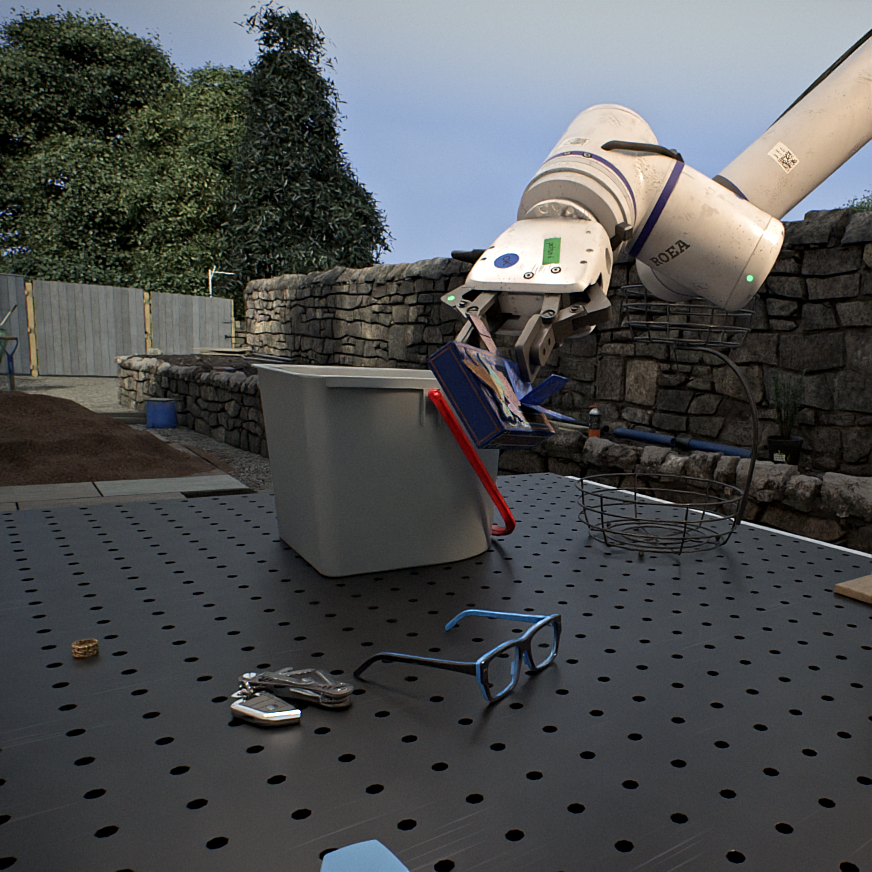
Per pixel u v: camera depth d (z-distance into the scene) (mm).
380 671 730
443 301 593
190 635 788
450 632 838
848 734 663
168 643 765
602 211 645
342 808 515
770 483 3407
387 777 554
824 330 3894
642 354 4915
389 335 7928
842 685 761
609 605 959
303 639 804
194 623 820
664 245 722
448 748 599
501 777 563
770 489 3409
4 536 1102
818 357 3894
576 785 558
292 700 662
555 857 478
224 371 8931
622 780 568
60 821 484
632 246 735
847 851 501
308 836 484
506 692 695
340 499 983
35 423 6067
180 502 1380
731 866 479
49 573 954
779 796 560
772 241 725
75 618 815
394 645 794
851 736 657
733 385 4333
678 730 649
